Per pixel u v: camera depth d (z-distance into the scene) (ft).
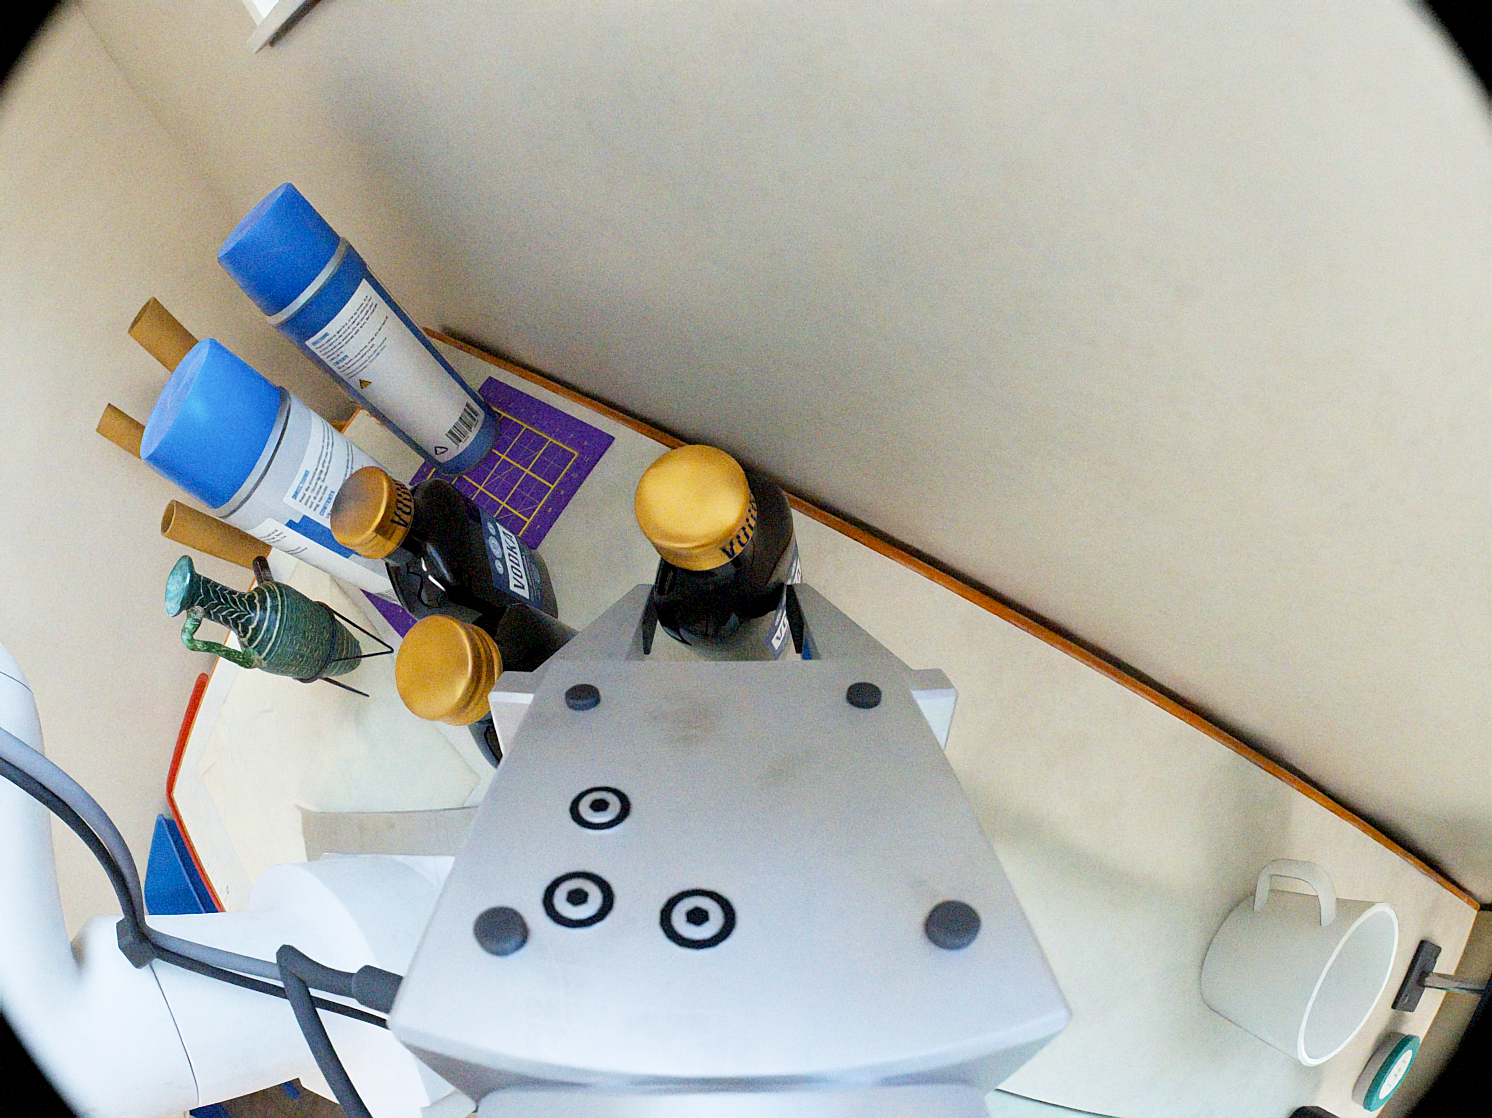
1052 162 0.258
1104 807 0.677
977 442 0.583
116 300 1.188
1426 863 0.376
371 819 0.795
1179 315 0.286
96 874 1.400
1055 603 0.788
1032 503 0.613
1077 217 0.283
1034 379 0.446
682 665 0.326
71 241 0.762
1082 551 0.624
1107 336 0.351
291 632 0.689
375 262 1.182
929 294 0.438
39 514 1.069
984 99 0.247
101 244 0.951
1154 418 0.381
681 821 0.206
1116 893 0.617
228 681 1.038
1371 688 0.354
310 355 0.672
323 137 0.653
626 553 0.967
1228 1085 0.357
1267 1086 0.304
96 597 1.551
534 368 1.262
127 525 1.695
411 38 0.370
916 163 0.324
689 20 0.285
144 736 1.995
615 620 0.531
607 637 0.490
